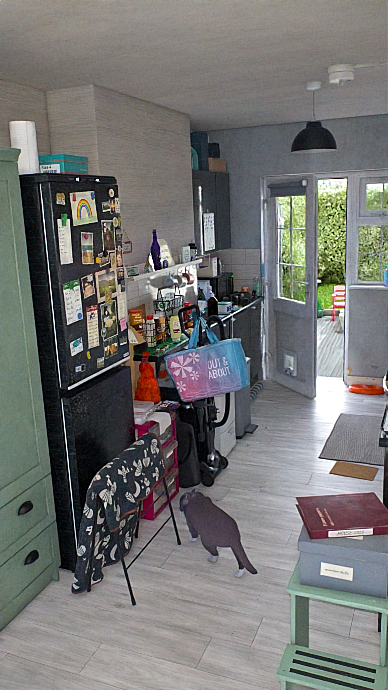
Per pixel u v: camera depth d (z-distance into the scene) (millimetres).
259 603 2748
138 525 3314
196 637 2548
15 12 2164
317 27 2518
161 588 2888
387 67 3346
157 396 3638
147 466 2999
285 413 5216
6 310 2498
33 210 2589
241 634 2554
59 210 2602
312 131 3676
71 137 3573
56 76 3214
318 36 2657
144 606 2763
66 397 2791
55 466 2888
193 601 2783
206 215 5282
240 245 5964
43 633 2613
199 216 5152
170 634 2573
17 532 2640
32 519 2737
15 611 2723
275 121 5371
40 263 2640
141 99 4003
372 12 2346
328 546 2039
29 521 2717
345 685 1957
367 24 2505
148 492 2944
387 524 2088
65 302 2678
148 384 3639
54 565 2907
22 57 2791
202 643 2512
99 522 2838
